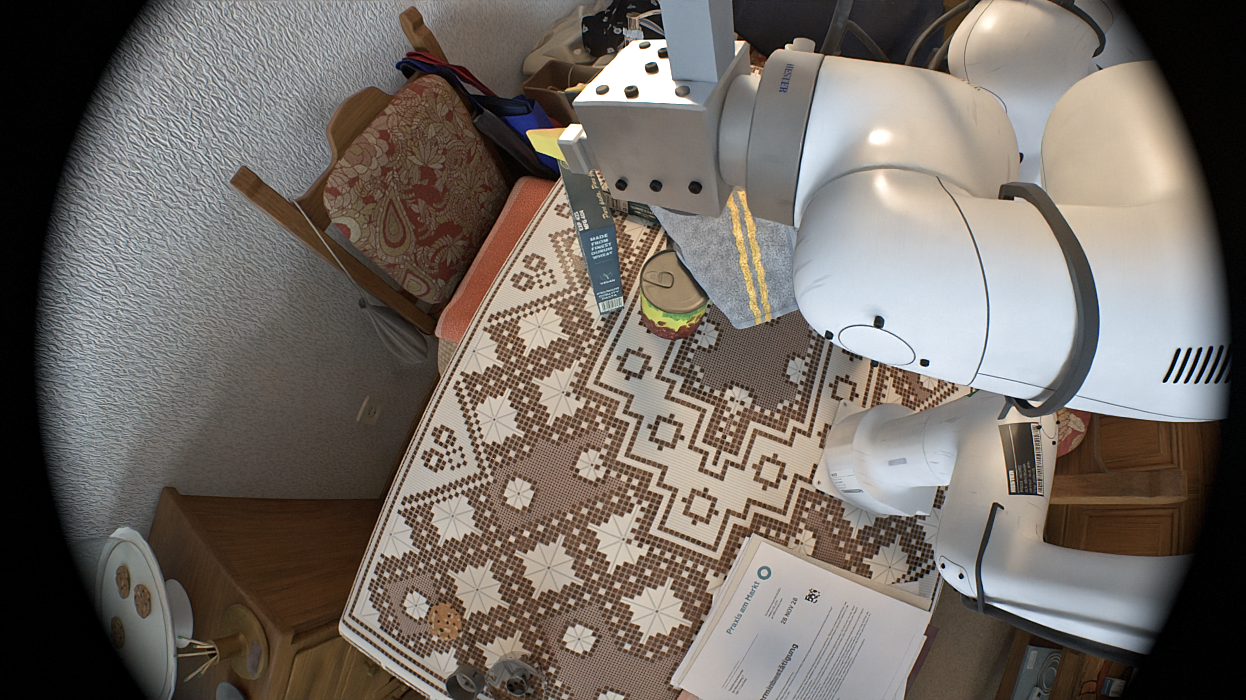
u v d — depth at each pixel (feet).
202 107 1.013
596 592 1.335
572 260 1.827
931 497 1.166
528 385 1.626
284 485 2.258
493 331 1.715
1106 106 0.173
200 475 1.524
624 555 1.382
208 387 1.523
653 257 1.487
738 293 1.320
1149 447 2.134
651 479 1.481
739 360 1.634
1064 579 0.342
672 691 1.182
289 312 2.010
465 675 1.123
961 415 0.802
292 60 1.332
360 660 1.662
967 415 0.776
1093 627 0.275
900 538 1.340
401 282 2.296
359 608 1.269
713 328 1.686
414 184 2.014
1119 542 2.134
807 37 2.404
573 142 0.537
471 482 1.486
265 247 1.685
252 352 1.796
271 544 1.618
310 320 2.207
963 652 2.870
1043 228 0.187
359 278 2.061
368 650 1.202
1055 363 0.208
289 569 1.533
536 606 1.316
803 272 0.381
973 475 0.662
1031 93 0.417
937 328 0.275
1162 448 1.972
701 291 1.435
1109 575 0.275
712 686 1.128
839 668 1.090
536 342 1.687
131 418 1.064
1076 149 0.212
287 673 1.087
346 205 1.653
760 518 1.413
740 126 0.430
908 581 1.266
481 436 1.555
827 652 1.114
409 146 1.861
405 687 2.159
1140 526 1.954
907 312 0.288
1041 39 0.348
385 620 1.272
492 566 1.371
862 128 0.329
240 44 1.029
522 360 1.664
